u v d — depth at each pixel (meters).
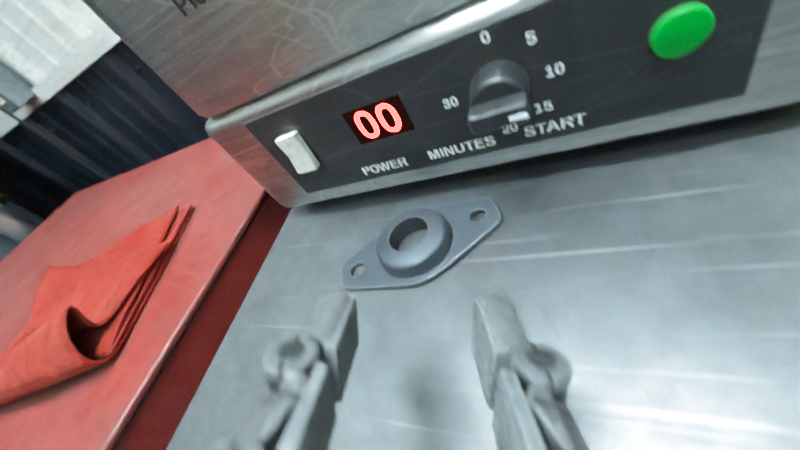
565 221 0.162
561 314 0.136
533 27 0.129
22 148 0.952
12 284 0.530
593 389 0.116
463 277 0.168
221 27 0.157
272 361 0.087
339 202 0.264
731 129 0.153
